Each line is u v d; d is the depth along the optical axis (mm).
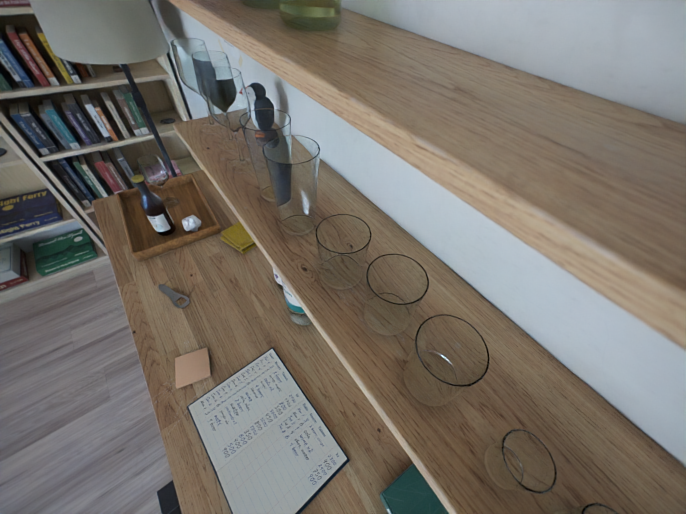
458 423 345
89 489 1250
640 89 240
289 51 284
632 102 246
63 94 1489
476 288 477
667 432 336
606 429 353
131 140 1635
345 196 615
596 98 255
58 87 1350
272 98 785
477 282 470
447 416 349
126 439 1367
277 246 510
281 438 645
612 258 126
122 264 939
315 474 608
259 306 873
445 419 347
